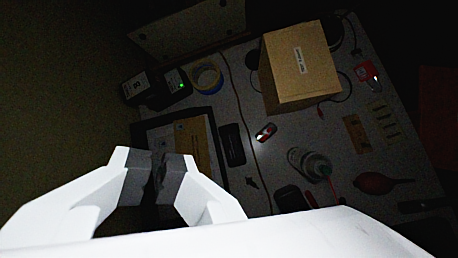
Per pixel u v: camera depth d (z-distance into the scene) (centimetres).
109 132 39.1
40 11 31.1
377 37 107.4
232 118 43.7
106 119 39.4
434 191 33.1
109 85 43.7
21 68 25.6
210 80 46.6
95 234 29.1
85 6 43.3
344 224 5.5
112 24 52.8
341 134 38.2
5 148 21.3
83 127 33.1
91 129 34.7
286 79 24.3
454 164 42.2
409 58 101.8
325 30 38.7
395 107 36.7
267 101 36.8
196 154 43.0
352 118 36.9
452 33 98.9
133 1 54.4
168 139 45.3
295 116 40.7
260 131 41.4
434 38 100.6
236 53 46.2
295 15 120.6
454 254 30.7
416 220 32.8
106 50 46.5
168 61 61.8
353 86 39.1
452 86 44.8
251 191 40.2
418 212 33.1
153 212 42.5
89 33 42.0
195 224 5.8
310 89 23.5
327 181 37.3
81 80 35.8
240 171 41.4
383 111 36.9
